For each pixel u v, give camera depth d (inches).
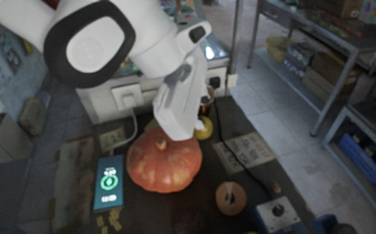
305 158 55.89
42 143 63.81
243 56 98.47
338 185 49.31
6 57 59.55
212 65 25.49
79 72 8.93
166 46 11.28
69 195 50.56
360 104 46.50
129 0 9.37
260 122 66.60
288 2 62.08
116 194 19.04
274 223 14.95
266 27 124.72
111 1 8.97
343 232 8.93
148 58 11.42
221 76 26.44
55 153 60.68
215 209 18.10
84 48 8.65
